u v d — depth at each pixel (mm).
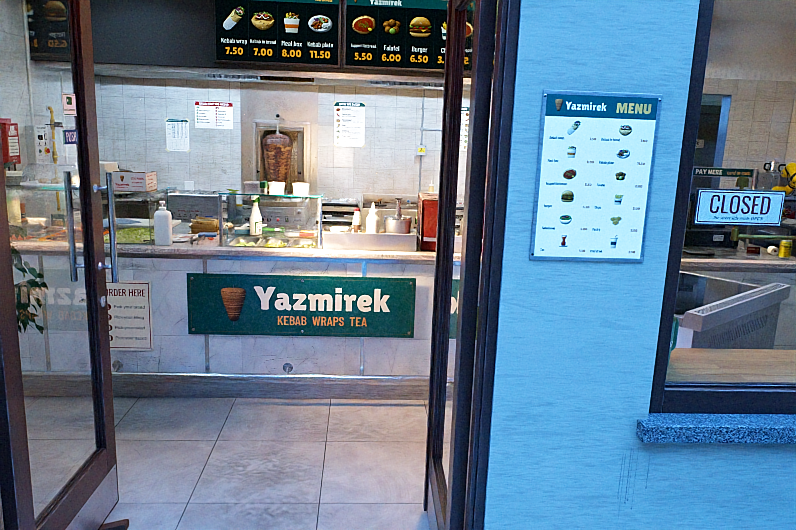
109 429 2604
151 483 2884
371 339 3774
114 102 6103
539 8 1590
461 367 1911
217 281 3636
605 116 1648
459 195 2142
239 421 3514
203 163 6264
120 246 3583
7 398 1855
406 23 5051
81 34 2261
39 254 3562
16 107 4817
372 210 3760
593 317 1764
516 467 1845
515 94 1630
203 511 2692
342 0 5043
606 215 1702
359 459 3159
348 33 5042
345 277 3673
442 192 2451
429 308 3755
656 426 1794
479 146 1780
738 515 1919
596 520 1895
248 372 3774
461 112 2149
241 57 5035
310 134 6221
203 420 3510
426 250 3783
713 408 1886
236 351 3743
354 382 3820
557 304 1751
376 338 3775
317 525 2626
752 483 1899
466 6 2099
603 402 1818
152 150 6212
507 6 1605
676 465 1873
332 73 5209
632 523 1904
